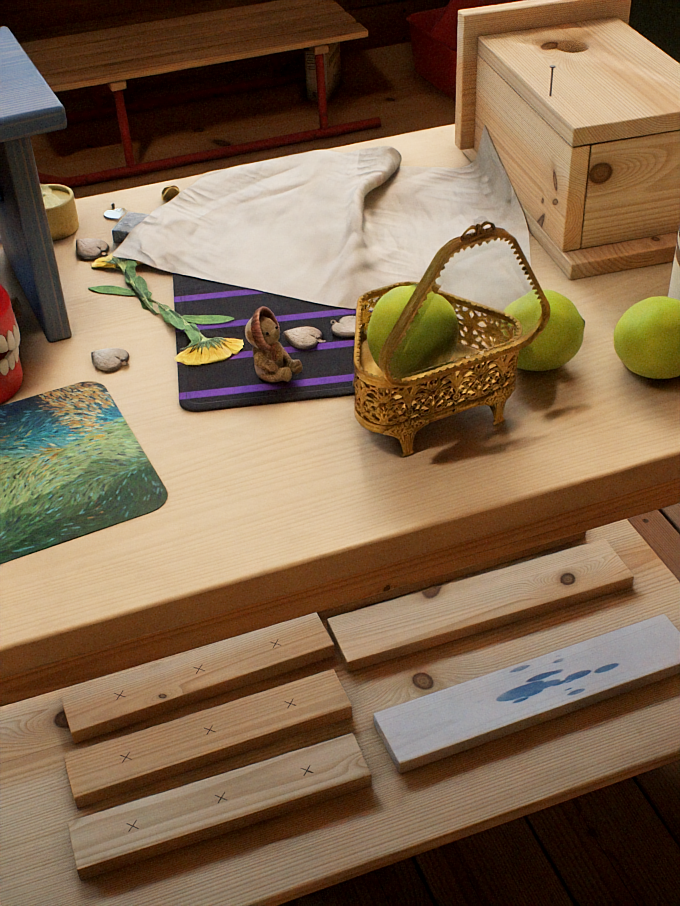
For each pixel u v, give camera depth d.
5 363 0.960
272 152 2.402
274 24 2.398
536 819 1.413
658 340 0.923
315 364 0.997
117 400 0.974
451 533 0.859
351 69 2.718
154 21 2.422
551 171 1.078
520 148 1.138
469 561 0.962
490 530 0.872
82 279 1.124
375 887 1.354
